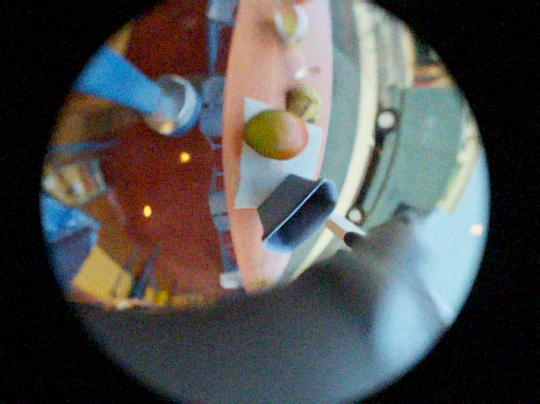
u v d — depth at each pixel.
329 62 0.138
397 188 1.498
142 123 0.527
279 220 0.193
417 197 0.995
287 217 0.188
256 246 0.412
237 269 1.082
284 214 0.193
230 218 0.301
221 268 2.150
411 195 1.143
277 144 0.157
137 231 0.983
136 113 0.433
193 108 0.622
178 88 0.417
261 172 0.266
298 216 0.288
